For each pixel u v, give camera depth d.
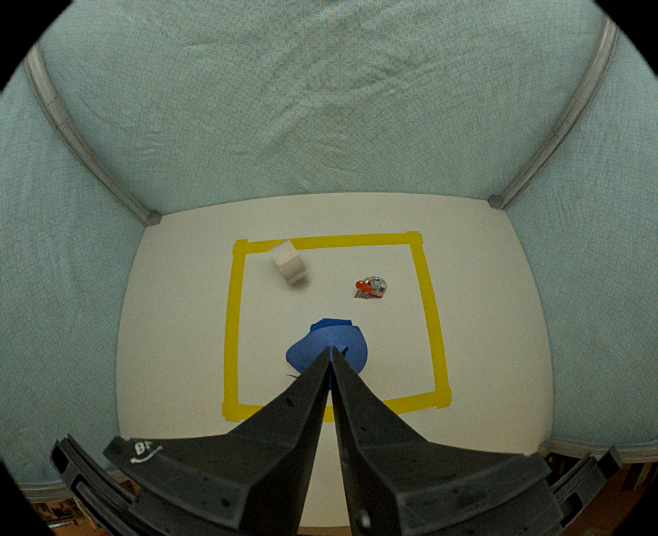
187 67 0.182
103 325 0.340
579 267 0.294
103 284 0.355
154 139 0.298
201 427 0.328
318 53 0.217
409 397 0.368
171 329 0.412
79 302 0.263
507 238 0.526
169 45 0.122
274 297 0.449
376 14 0.142
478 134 0.353
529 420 0.313
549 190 0.361
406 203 0.559
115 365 0.355
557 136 0.248
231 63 0.206
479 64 0.190
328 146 0.419
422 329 0.423
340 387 0.057
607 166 0.136
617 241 0.160
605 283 0.207
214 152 0.387
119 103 0.172
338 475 0.302
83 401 0.196
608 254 0.193
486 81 0.221
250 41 0.175
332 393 0.073
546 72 0.125
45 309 0.146
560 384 0.313
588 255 0.260
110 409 0.280
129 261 0.465
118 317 0.404
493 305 0.442
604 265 0.209
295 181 0.517
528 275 0.476
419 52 0.202
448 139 0.384
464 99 0.277
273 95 0.287
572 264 0.318
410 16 0.136
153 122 0.259
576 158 0.229
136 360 0.372
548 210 0.382
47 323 0.147
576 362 0.274
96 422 0.209
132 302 0.433
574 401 0.241
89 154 0.221
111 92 0.136
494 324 0.423
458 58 0.194
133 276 0.464
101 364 0.303
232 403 0.357
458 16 0.108
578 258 0.295
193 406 0.346
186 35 0.120
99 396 0.259
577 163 0.232
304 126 0.364
